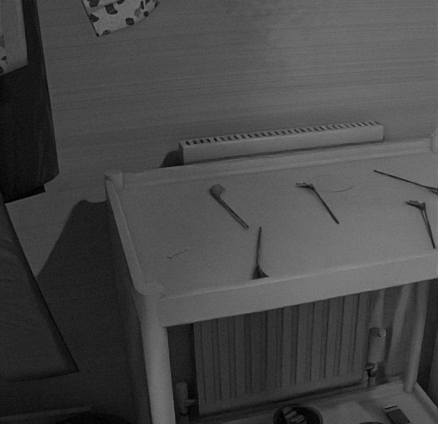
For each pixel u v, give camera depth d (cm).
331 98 125.6
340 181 111.7
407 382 146.9
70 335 132.1
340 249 89.7
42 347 51.0
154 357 78.7
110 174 109.8
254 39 117.3
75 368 52.7
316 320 136.9
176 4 111.3
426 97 130.6
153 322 76.6
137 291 76.0
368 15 120.6
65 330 131.4
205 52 116.0
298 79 122.4
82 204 121.7
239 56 117.9
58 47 109.3
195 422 148.3
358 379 147.7
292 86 122.7
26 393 135.2
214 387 137.5
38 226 121.2
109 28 64.8
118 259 115.8
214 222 98.8
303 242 92.0
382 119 130.1
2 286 48.8
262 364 138.8
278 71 120.8
